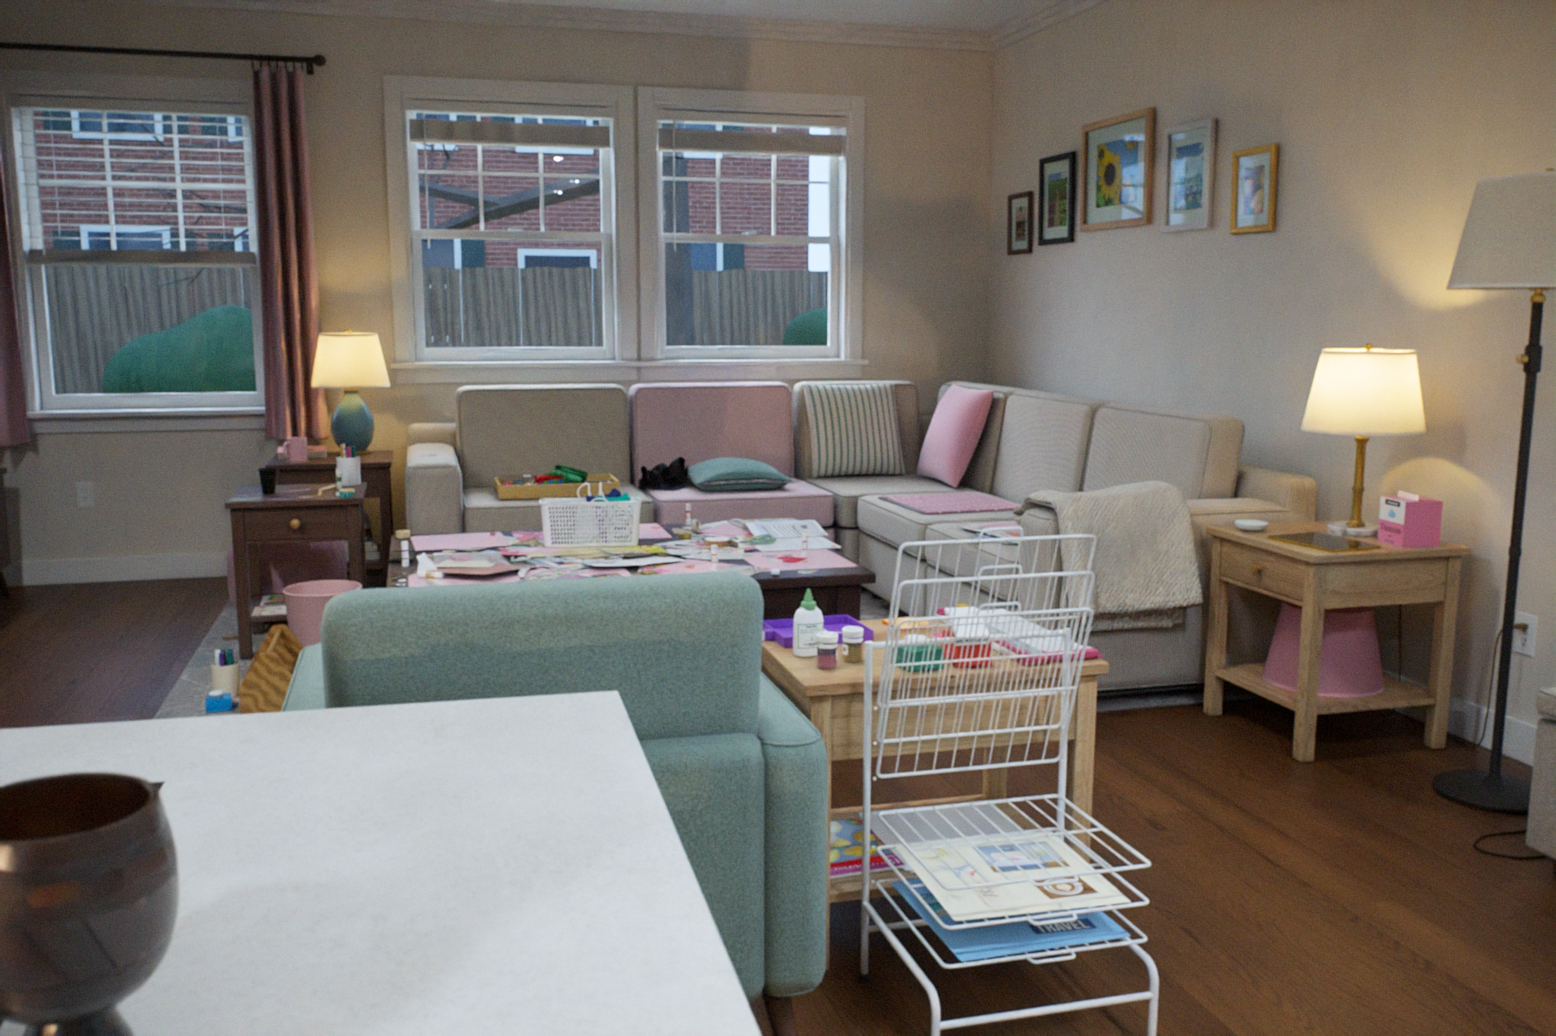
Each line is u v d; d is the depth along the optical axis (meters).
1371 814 3.237
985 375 6.950
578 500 4.403
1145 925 2.649
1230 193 4.817
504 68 6.102
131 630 5.077
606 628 1.849
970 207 6.789
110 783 0.827
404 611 1.774
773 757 1.945
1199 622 4.084
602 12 6.113
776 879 1.971
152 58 5.724
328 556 5.152
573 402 5.967
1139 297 5.447
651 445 6.061
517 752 1.352
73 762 1.320
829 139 6.562
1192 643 4.089
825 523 5.665
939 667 2.451
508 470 5.896
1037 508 4.055
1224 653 3.989
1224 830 3.136
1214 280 4.934
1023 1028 2.268
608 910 0.996
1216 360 4.941
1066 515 3.882
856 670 2.442
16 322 5.691
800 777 1.950
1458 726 3.830
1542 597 3.542
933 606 4.835
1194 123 4.966
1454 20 3.760
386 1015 0.847
